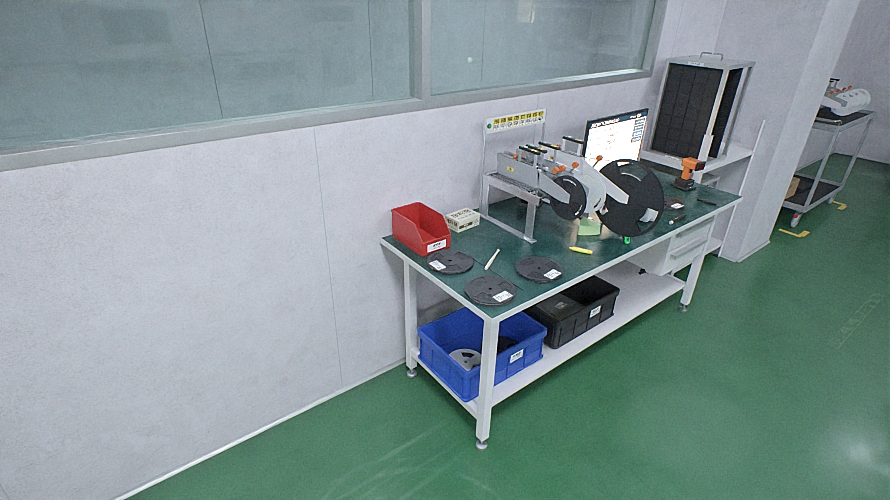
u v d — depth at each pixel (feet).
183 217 4.974
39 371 4.701
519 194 6.506
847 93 12.241
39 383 4.742
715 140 9.271
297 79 11.119
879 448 6.637
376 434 6.657
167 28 9.228
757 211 10.772
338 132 5.681
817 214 13.799
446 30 13.078
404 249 6.314
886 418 7.117
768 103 9.838
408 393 7.345
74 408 5.040
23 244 4.233
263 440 6.528
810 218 13.536
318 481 6.005
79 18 8.396
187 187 4.886
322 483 5.983
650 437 6.716
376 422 6.841
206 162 4.905
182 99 9.843
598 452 6.477
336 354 7.027
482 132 7.112
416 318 7.166
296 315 6.323
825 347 8.536
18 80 8.222
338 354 7.049
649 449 6.538
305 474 6.088
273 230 5.653
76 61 8.593
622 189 6.473
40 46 8.227
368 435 6.639
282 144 5.321
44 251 4.348
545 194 6.393
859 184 16.123
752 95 10.028
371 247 6.658
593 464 6.310
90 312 4.778
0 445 4.741
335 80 11.691
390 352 7.732
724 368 7.996
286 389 6.702
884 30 17.348
